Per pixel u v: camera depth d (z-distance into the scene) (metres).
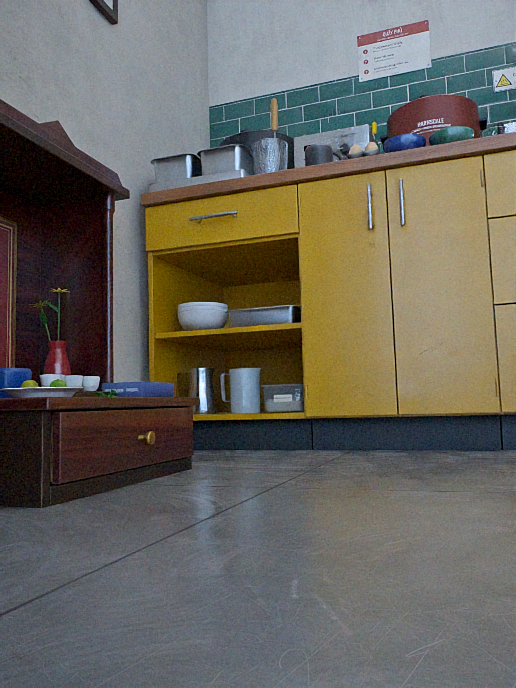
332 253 1.790
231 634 0.385
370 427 1.774
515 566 0.520
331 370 1.759
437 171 1.706
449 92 2.388
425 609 0.420
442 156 1.681
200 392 2.021
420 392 1.667
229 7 2.769
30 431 0.914
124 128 2.031
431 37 2.433
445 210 1.689
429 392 1.659
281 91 2.641
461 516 0.745
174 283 2.167
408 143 1.750
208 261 2.135
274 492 0.988
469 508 0.797
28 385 1.025
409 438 1.733
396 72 2.467
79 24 1.818
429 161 1.710
